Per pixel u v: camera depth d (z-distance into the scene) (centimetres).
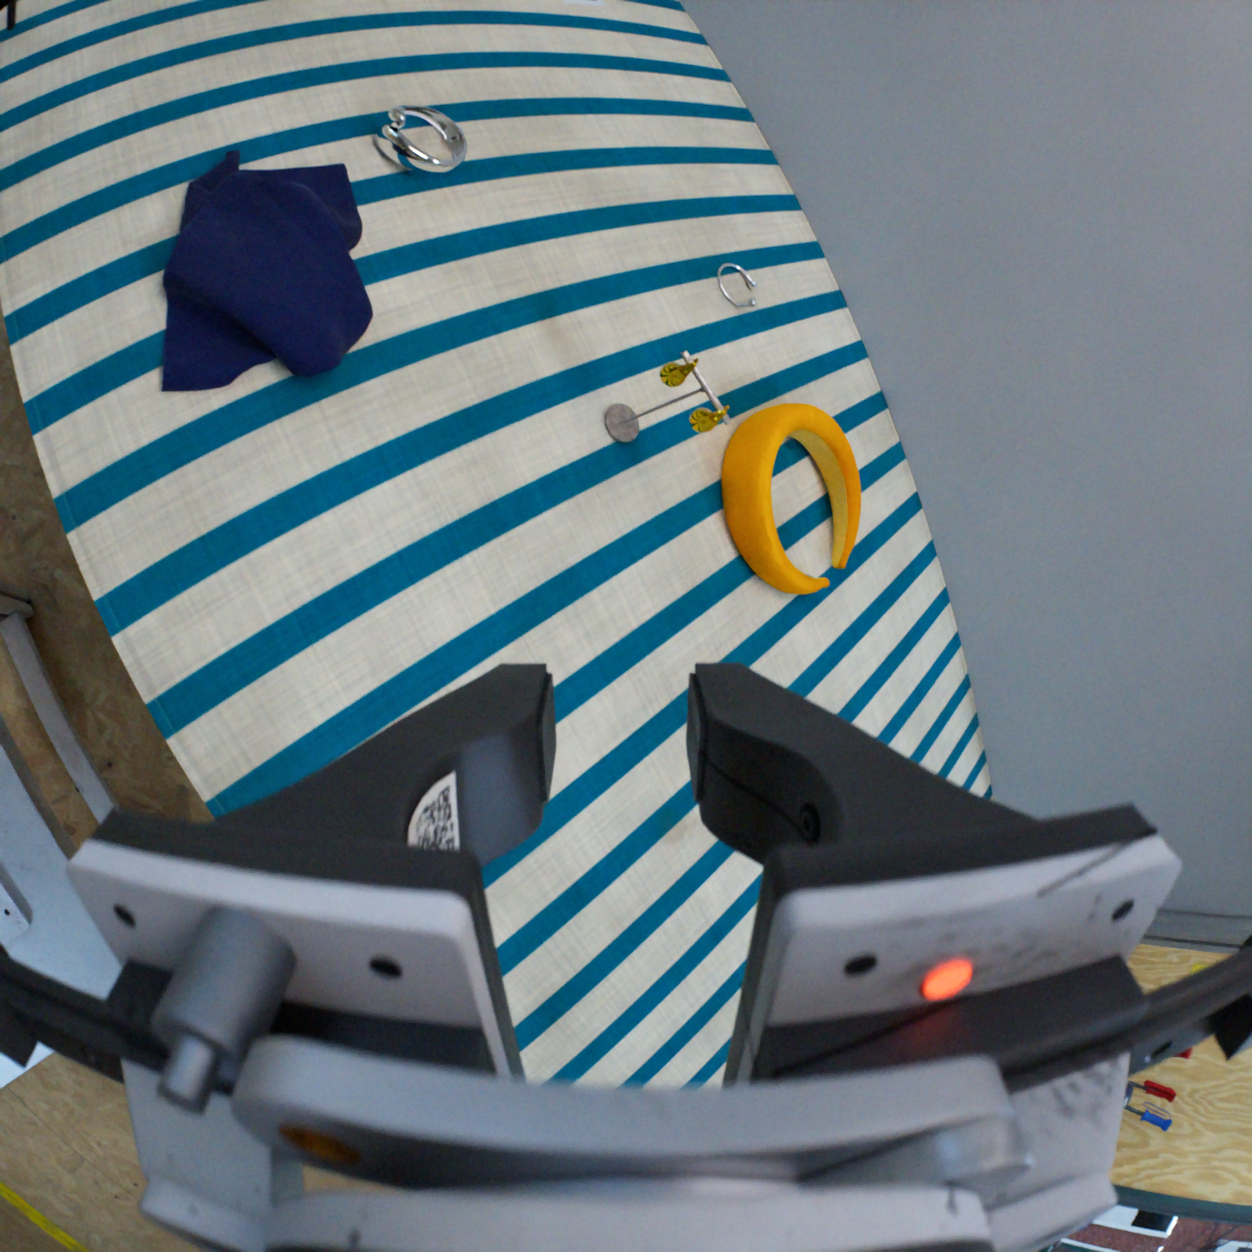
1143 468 53.2
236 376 31.9
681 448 52.6
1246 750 54.7
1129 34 28.2
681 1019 51.5
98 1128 63.5
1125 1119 160.2
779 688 11.0
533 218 44.5
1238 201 31.2
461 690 10.8
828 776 8.4
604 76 48.7
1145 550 57.0
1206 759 59.7
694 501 53.3
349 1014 5.0
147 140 26.0
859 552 67.1
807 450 62.5
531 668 11.8
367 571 37.7
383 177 37.0
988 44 39.0
